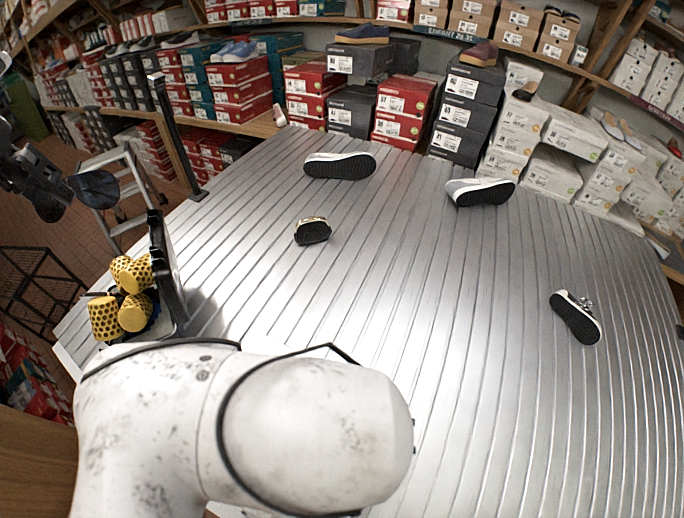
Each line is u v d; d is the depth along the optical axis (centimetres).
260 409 12.8
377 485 11.6
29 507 43.6
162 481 9.2
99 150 279.4
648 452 32.8
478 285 66.6
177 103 162.3
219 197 87.7
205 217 80.8
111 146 253.6
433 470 38.8
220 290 63.2
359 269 69.1
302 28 161.2
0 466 37.2
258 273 67.1
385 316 60.3
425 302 63.0
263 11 135.9
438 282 67.0
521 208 90.0
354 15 142.8
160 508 7.9
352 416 13.1
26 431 51.9
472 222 83.1
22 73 349.4
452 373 51.3
